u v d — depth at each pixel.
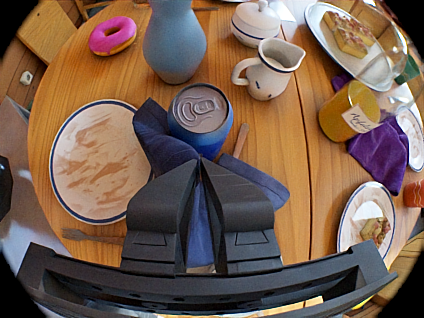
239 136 0.306
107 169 0.270
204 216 0.269
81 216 0.242
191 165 0.123
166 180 0.096
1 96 0.580
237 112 0.321
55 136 0.286
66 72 0.316
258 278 0.057
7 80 0.601
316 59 0.371
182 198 0.081
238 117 0.319
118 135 0.283
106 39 0.295
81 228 0.257
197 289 0.054
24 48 0.668
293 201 0.295
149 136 0.186
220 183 0.094
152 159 0.170
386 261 0.278
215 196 0.086
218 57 0.345
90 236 0.248
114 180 0.268
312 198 0.299
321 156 0.317
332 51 0.339
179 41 0.219
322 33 0.351
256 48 0.359
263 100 0.324
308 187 0.302
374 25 1.221
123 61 0.329
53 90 0.305
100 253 0.252
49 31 0.769
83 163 0.268
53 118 0.292
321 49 0.382
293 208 0.293
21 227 0.347
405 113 0.364
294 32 0.386
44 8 0.646
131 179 0.268
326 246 0.281
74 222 0.258
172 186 0.089
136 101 0.312
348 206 0.285
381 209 0.297
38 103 0.296
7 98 0.425
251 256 0.063
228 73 0.338
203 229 0.255
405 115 0.364
